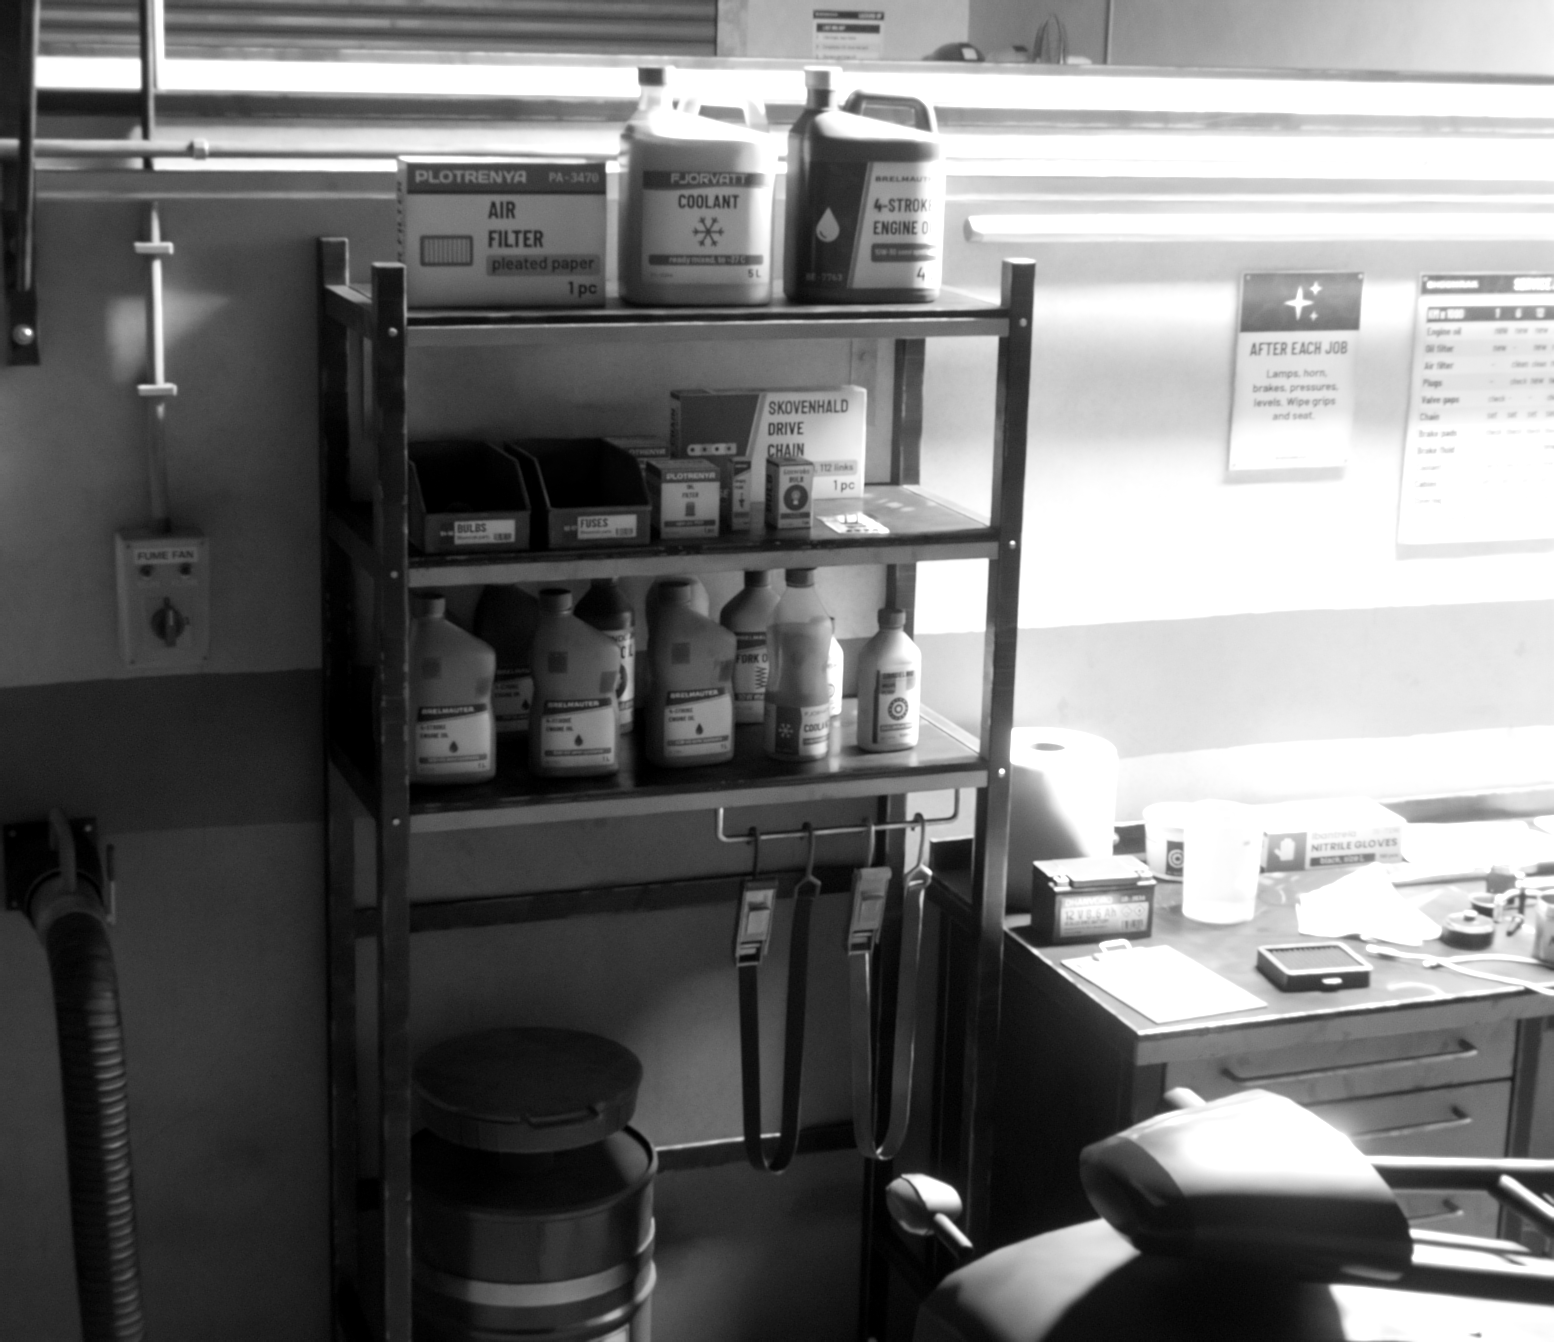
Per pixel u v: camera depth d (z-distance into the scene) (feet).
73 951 10.480
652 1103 12.953
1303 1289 5.386
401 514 10.559
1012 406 11.379
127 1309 10.647
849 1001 13.203
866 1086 12.137
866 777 11.553
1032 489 12.902
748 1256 13.338
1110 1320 5.264
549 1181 11.857
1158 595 13.282
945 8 34.148
